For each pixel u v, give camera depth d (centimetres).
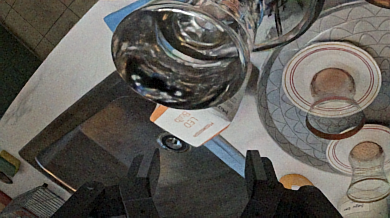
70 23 151.5
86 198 13.9
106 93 46.8
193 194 80.7
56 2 143.9
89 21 38.3
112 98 47.2
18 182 90.8
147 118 74.1
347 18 28.3
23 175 84.1
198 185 82.4
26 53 170.8
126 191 14.6
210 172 82.2
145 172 16.5
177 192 86.7
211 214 69.6
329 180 46.7
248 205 12.9
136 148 84.2
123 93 45.7
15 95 150.1
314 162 43.4
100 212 14.9
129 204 13.0
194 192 81.1
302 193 14.2
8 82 149.7
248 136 44.9
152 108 71.2
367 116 35.9
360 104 32.9
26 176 83.8
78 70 45.4
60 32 157.7
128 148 85.3
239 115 42.5
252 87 38.6
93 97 48.1
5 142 72.2
